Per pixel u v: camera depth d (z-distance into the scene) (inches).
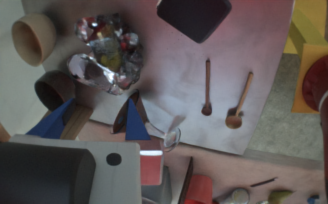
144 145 4.02
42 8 13.84
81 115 20.67
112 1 12.07
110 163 2.78
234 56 12.30
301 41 23.00
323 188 19.08
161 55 14.10
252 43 11.22
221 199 28.36
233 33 11.24
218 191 26.50
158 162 3.96
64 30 15.00
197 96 15.69
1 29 17.06
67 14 13.74
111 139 25.07
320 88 15.76
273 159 19.19
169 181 26.82
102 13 12.95
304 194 21.25
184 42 12.81
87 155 2.29
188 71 14.34
